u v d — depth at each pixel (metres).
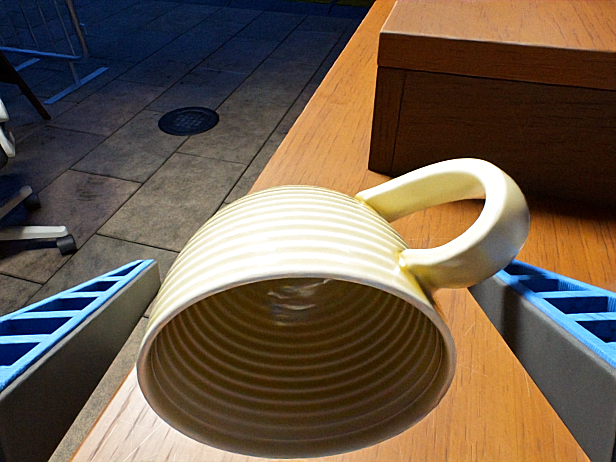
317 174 0.329
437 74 0.274
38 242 1.657
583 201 0.300
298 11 3.730
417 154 0.313
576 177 0.291
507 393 0.200
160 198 1.852
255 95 2.574
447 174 0.090
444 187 0.092
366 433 0.112
